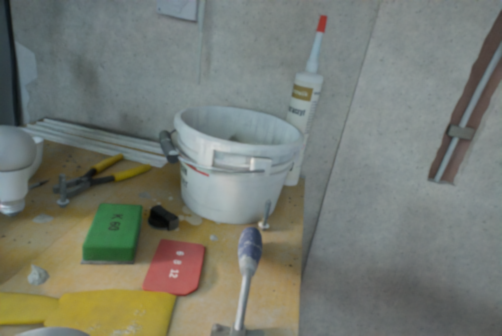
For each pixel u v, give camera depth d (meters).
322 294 0.830
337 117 0.694
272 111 0.713
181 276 0.397
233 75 0.702
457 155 0.678
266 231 0.516
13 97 0.692
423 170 0.685
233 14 0.663
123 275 0.390
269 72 0.687
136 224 0.437
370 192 0.720
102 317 0.327
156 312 0.346
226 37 0.679
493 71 0.619
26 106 0.817
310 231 0.795
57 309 0.325
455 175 0.692
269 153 0.457
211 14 0.670
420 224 0.724
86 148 0.677
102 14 0.708
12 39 0.637
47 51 0.758
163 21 0.691
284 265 0.451
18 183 0.431
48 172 0.573
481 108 0.642
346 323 0.846
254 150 0.448
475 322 0.780
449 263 0.743
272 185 0.507
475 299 0.761
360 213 0.740
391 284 0.786
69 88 0.779
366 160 0.698
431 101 0.639
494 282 0.740
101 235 0.407
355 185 0.720
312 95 0.610
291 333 0.355
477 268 0.736
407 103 0.647
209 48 0.692
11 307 0.320
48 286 0.361
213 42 0.687
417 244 0.741
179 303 0.367
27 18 0.740
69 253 0.409
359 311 0.827
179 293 0.374
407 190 0.704
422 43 0.609
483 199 0.684
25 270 0.376
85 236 0.441
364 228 0.750
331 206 0.746
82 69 0.758
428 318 0.799
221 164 0.464
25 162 0.419
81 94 0.779
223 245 0.468
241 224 0.522
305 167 0.743
